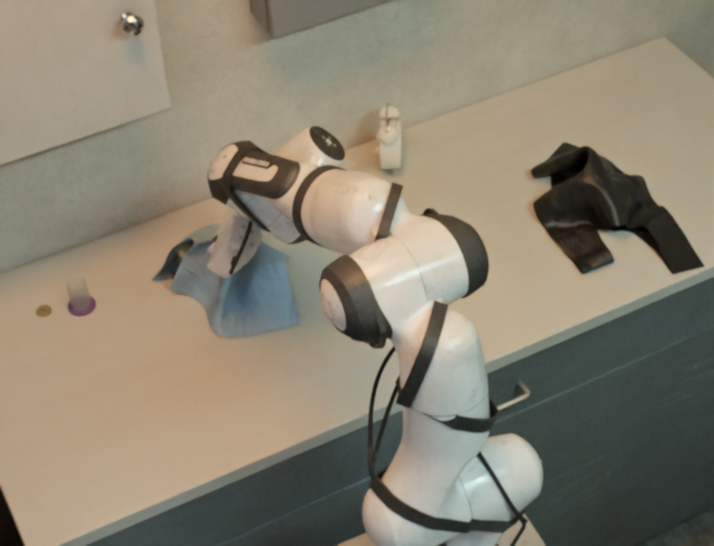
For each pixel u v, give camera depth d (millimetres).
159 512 2076
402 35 2503
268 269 2322
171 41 2274
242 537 2241
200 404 2188
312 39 2411
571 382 2412
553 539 2746
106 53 2044
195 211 2504
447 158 2584
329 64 2465
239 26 2320
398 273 1693
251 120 2462
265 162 1933
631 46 2811
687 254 2383
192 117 2395
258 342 2276
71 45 2007
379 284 1686
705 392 2659
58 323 2321
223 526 2197
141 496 2067
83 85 2060
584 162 2471
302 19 2253
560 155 2479
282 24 2240
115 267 2410
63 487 2083
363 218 1745
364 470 2284
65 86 2047
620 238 2420
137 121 2345
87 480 2091
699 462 2833
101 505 2058
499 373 2290
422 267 1703
